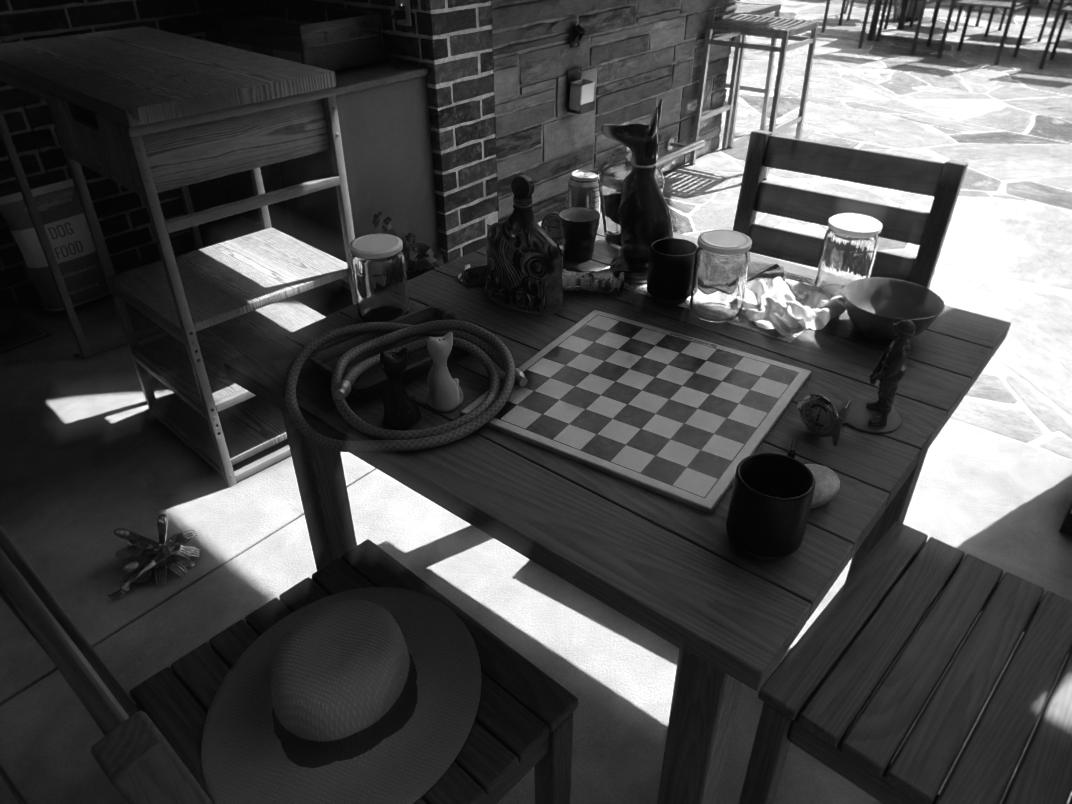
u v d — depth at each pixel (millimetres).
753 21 4148
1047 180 4193
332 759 977
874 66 6691
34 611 656
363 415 1099
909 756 986
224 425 2274
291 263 2206
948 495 2085
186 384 2099
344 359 1137
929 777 963
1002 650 1118
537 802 1175
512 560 1904
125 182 1747
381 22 2634
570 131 3578
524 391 1131
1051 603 1189
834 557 862
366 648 996
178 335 1923
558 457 1015
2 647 1703
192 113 1683
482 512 931
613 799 1409
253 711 1047
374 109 2627
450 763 982
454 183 2979
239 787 959
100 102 1663
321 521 1365
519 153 3379
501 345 1160
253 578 1863
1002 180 4209
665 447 1017
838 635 1143
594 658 1663
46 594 896
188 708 1053
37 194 2850
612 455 1004
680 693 916
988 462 2200
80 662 613
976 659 1106
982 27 8302
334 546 1406
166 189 1742
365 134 2635
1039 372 2593
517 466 1001
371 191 2739
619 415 1079
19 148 2893
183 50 2125
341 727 957
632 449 1014
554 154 3547
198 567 1895
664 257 1310
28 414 2446
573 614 1763
